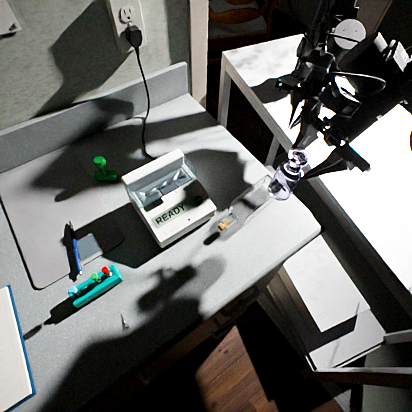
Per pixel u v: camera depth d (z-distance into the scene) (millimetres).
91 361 485
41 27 552
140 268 575
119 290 550
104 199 663
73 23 577
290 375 1250
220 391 1215
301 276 1159
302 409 1187
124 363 484
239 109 2193
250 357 1285
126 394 880
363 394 1219
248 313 1387
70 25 577
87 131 759
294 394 1214
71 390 464
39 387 466
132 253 592
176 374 1246
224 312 640
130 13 602
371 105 435
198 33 751
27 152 699
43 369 479
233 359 1280
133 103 782
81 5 564
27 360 484
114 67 694
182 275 568
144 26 666
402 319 1383
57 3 540
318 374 1036
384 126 750
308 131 486
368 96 416
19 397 453
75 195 664
